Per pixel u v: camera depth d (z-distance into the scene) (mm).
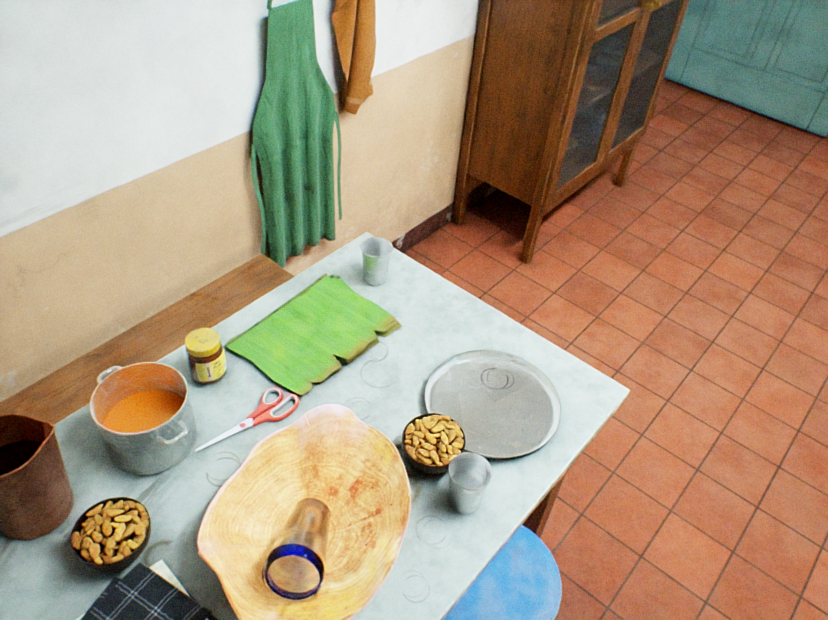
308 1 1810
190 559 1119
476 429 1352
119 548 1066
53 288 1681
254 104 1887
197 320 1919
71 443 1256
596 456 2250
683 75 4292
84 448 1251
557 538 2028
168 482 1215
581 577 1947
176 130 1732
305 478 1200
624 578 1955
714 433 2358
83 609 1050
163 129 1701
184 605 1054
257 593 1031
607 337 2654
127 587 1066
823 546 2080
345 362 1451
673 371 2553
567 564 1972
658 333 2693
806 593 1967
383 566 1048
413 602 1098
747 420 2412
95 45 1467
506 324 1572
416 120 2521
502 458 1301
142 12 1512
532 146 2625
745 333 2734
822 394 2530
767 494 2197
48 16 1366
